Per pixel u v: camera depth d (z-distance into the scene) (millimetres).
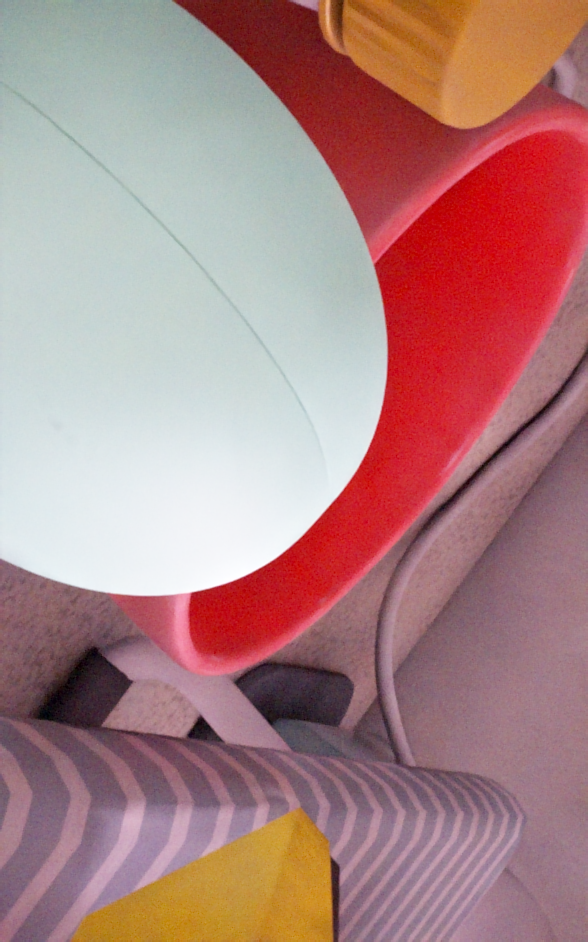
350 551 406
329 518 408
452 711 931
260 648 385
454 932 661
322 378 171
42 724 324
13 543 181
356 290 174
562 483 933
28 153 159
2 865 289
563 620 925
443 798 550
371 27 273
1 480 171
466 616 935
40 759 301
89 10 165
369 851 482
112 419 164
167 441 166
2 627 558
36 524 175
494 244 398
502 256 399
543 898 911
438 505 822
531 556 932
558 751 918
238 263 164
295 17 343
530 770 919
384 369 182
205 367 164
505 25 273
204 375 164
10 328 161
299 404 170
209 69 167
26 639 575
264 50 335
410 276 408
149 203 161
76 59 162
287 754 446
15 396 164
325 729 775
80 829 310
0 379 163
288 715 806
